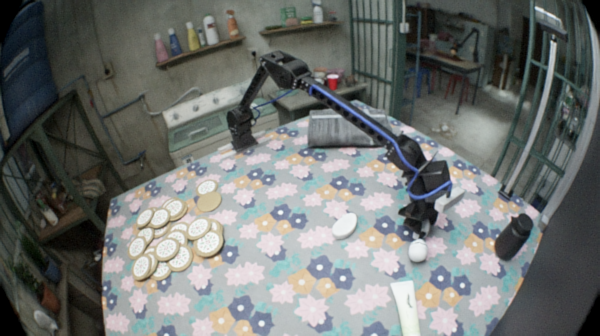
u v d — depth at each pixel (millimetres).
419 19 1738
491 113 2920
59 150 1185
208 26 1357
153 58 1376
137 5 1086
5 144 394
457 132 2569
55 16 644
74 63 995
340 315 463
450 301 429
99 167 1343
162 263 594
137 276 543
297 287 535
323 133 953
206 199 807
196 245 633
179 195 852
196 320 464
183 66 1538
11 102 385
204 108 1659
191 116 1625
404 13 1517
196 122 1596
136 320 439
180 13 1303
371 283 517
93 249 1564
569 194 345
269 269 583
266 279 559
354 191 779
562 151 976
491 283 426
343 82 2062
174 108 1563
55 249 964
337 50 2155
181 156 1371
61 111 1080
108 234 697
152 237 673
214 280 561
